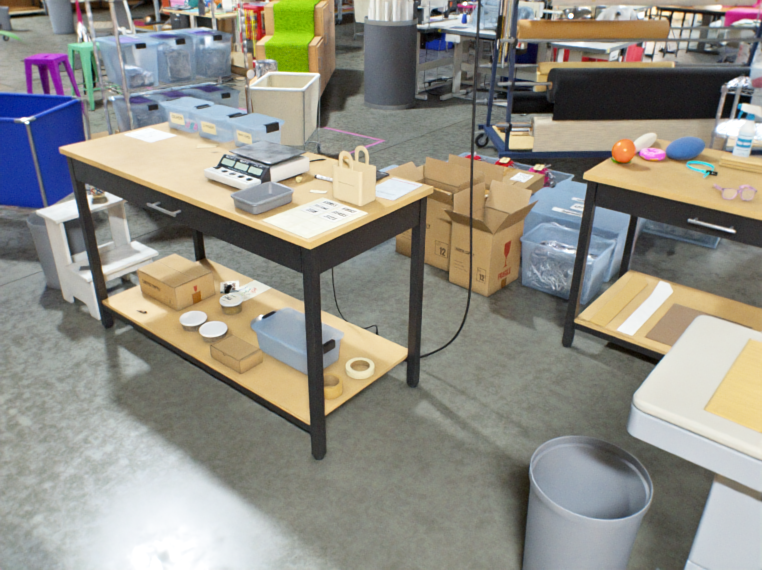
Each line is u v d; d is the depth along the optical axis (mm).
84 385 2926
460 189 3649
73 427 2684
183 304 3175
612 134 5171
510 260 3691
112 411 2773
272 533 2227
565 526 1763
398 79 7052
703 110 5111
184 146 2944
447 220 3758
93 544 2184
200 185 2515
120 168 2680
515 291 3690
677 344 1553
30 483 2417
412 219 2516
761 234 2481
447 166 3958
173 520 2273
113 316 3433
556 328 3358
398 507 2329
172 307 3183
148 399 2843
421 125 6657
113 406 2801
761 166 2811
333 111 7121
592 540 1750
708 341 1564
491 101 5777
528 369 3050
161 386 2923
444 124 6695
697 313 3173
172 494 2375
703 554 1478
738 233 2531
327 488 2405
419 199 2512
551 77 5067
